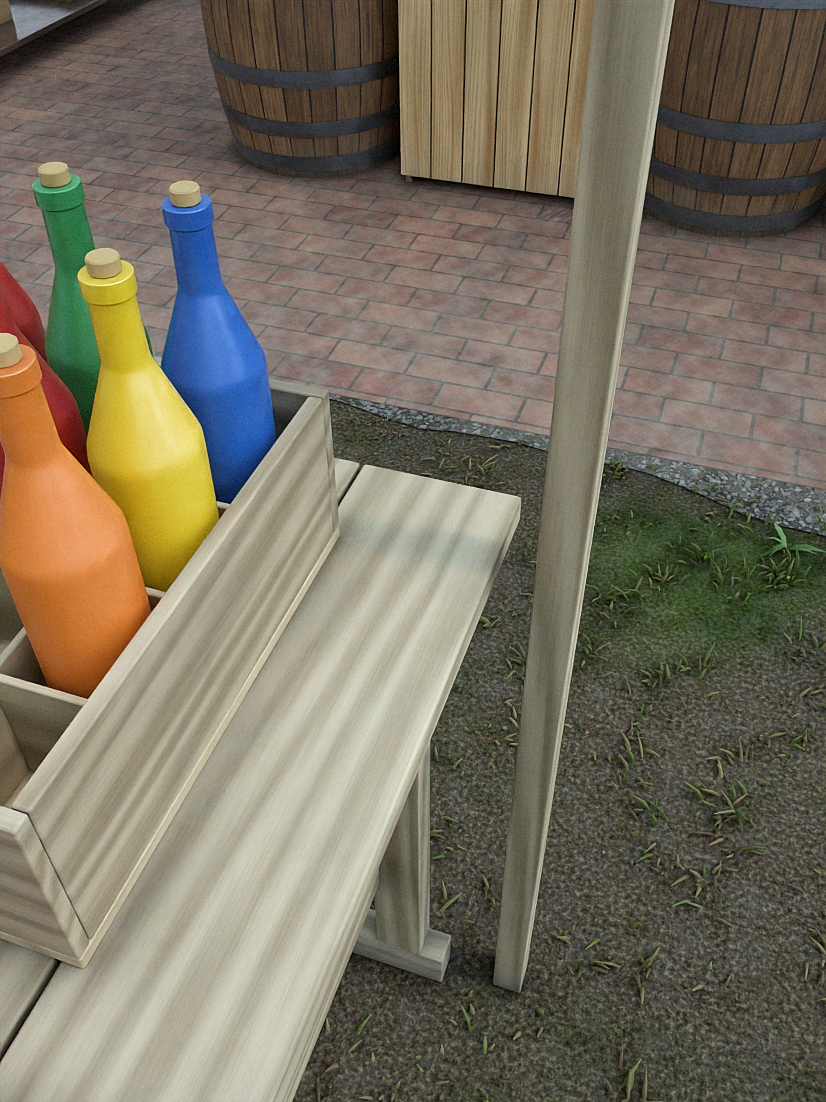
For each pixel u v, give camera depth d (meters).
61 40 4.249
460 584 0.826
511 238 2.904
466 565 0.842
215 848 0.653
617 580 1.900
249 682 0.744
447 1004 1.330
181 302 0.664
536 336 2.519
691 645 1.781
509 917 1.213
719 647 1.777
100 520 0.561
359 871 0.640
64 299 0.689
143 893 0.631
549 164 2.983
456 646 0.777
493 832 1.515
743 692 1.704
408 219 2.998
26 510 0.538
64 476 0.540
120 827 0.599
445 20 2.814
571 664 0.916
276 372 2.412
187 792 0.681
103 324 0.573
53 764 0.522
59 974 0.594
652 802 1.550
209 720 0.689
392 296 2.669
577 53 2.757
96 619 0.583
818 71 2.538
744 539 1.979
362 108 3.077
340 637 0.785
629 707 1.683
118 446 0.612
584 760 1.607
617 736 1.640
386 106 3.133
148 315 2.609
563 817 1.532
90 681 0.613
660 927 1.405
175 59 4.061
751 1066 1.271
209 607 0.649
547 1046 1.291
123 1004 0.581
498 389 2.352
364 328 2.553
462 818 1.533
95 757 0.552
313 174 3.210
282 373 2.408
